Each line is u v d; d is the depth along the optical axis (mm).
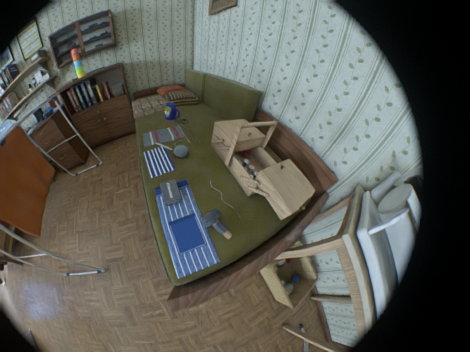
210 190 495
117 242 727
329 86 217
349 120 201
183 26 695
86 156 1219
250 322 413
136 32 605
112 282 553
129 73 1003
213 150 639
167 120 837
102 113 1037
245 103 615
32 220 218
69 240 661
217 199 472
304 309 366
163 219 418
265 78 522
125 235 764
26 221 182
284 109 519
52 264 484
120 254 680
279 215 328
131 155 1240
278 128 586
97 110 959
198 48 914
